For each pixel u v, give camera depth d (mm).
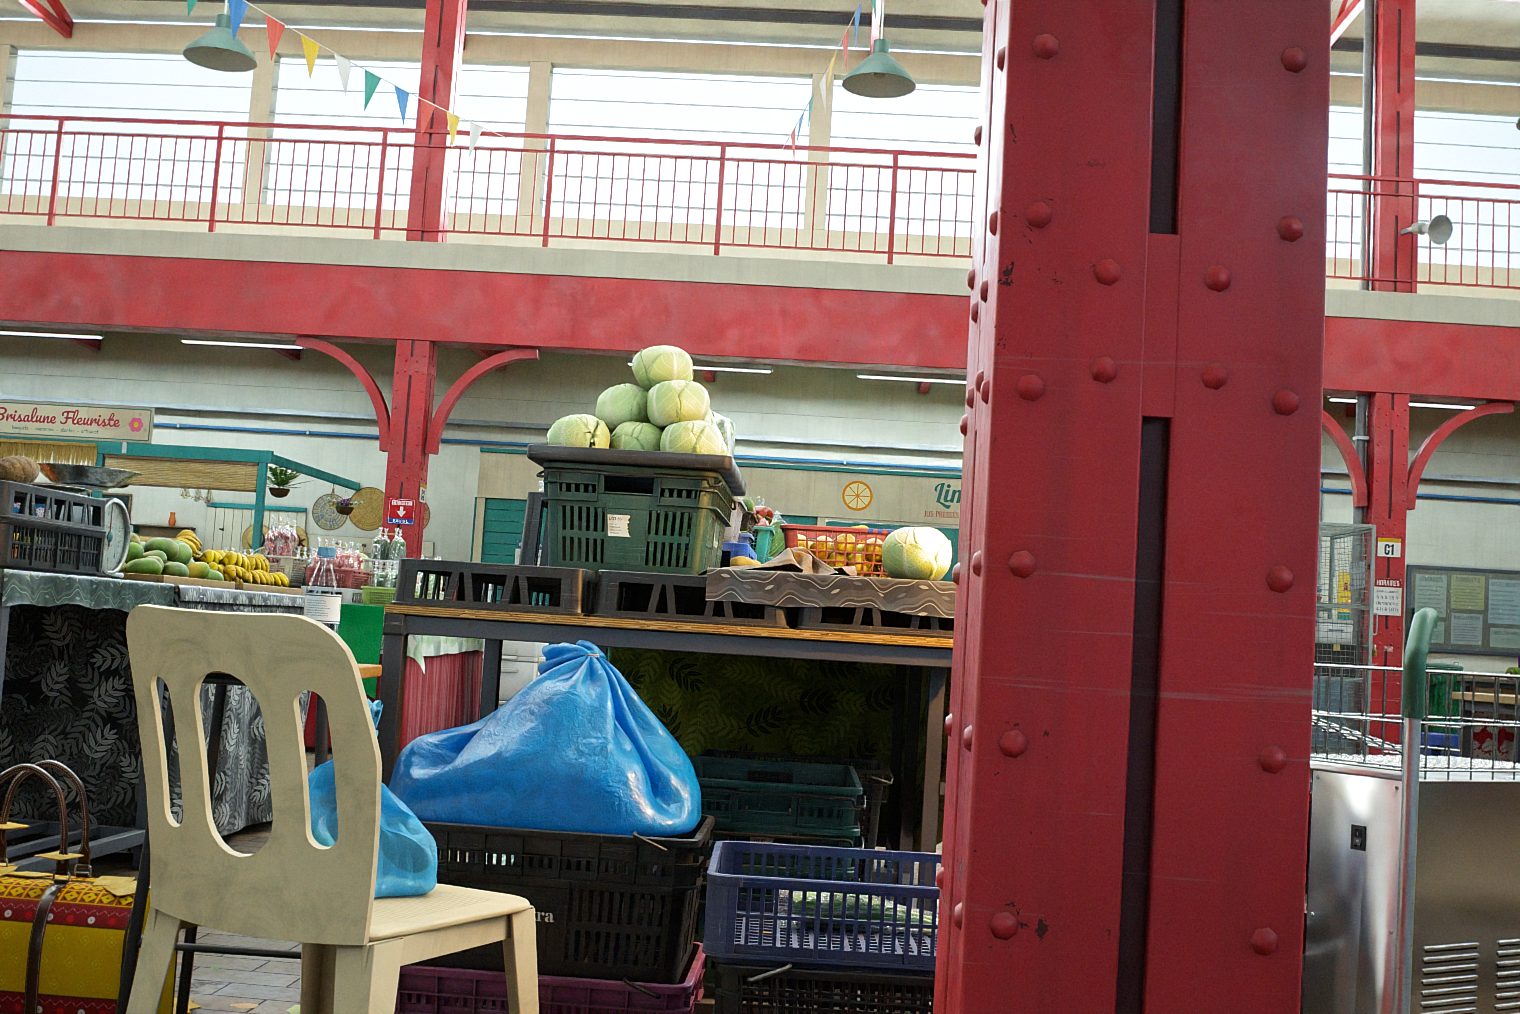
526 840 2665
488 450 15241
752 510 4843
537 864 2664
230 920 2046
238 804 5530
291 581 9491
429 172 14252
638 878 2655
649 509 3535
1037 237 1435
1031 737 1398
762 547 5157
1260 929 1374
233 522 17549
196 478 14594
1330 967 2317
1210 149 1436
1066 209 1436
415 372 14100
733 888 2306
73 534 4318
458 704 10593
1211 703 1393
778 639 3110
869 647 3101
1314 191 1428
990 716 1401
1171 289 1427
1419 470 13749
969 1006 1380
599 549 3539
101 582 4426
